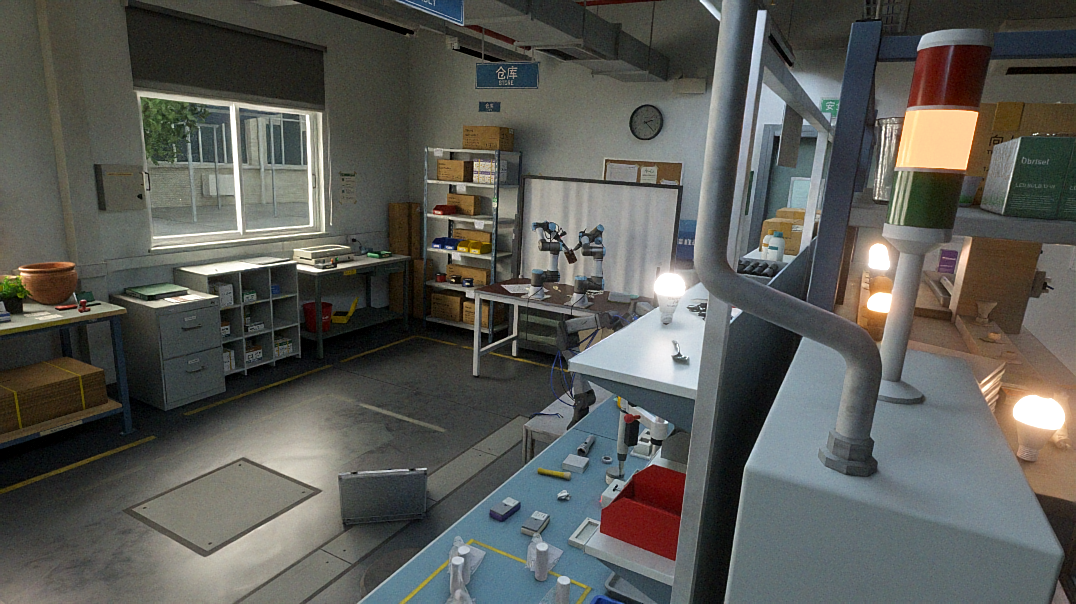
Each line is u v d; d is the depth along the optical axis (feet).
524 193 17.201
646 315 4.388
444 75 20.300
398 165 21.252
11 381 11.034
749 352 3.725
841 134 2.914
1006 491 1.466
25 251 12.153
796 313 1.476
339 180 19.011
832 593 1.476
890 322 2.038
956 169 1.836
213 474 10.840
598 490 6.212
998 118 4.280
